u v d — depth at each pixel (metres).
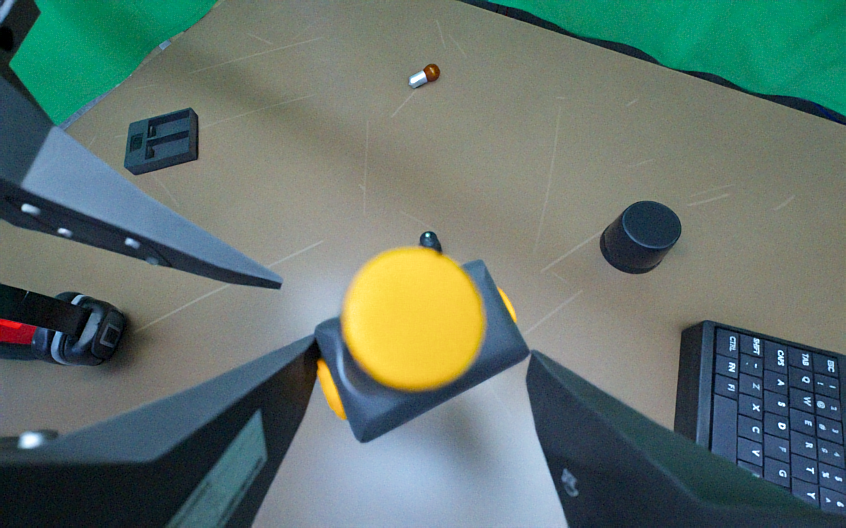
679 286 0.381
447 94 0.521
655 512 0.056
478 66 0.537
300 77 0.566
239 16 0.644
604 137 0.465
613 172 0.443
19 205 0.091
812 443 0.285
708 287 0.378
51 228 0.104
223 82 0.579
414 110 0.515
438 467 0.338
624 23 0.504
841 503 0.269
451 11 0.592
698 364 0.319
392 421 0.090
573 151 0.461
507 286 0.400
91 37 0.550
